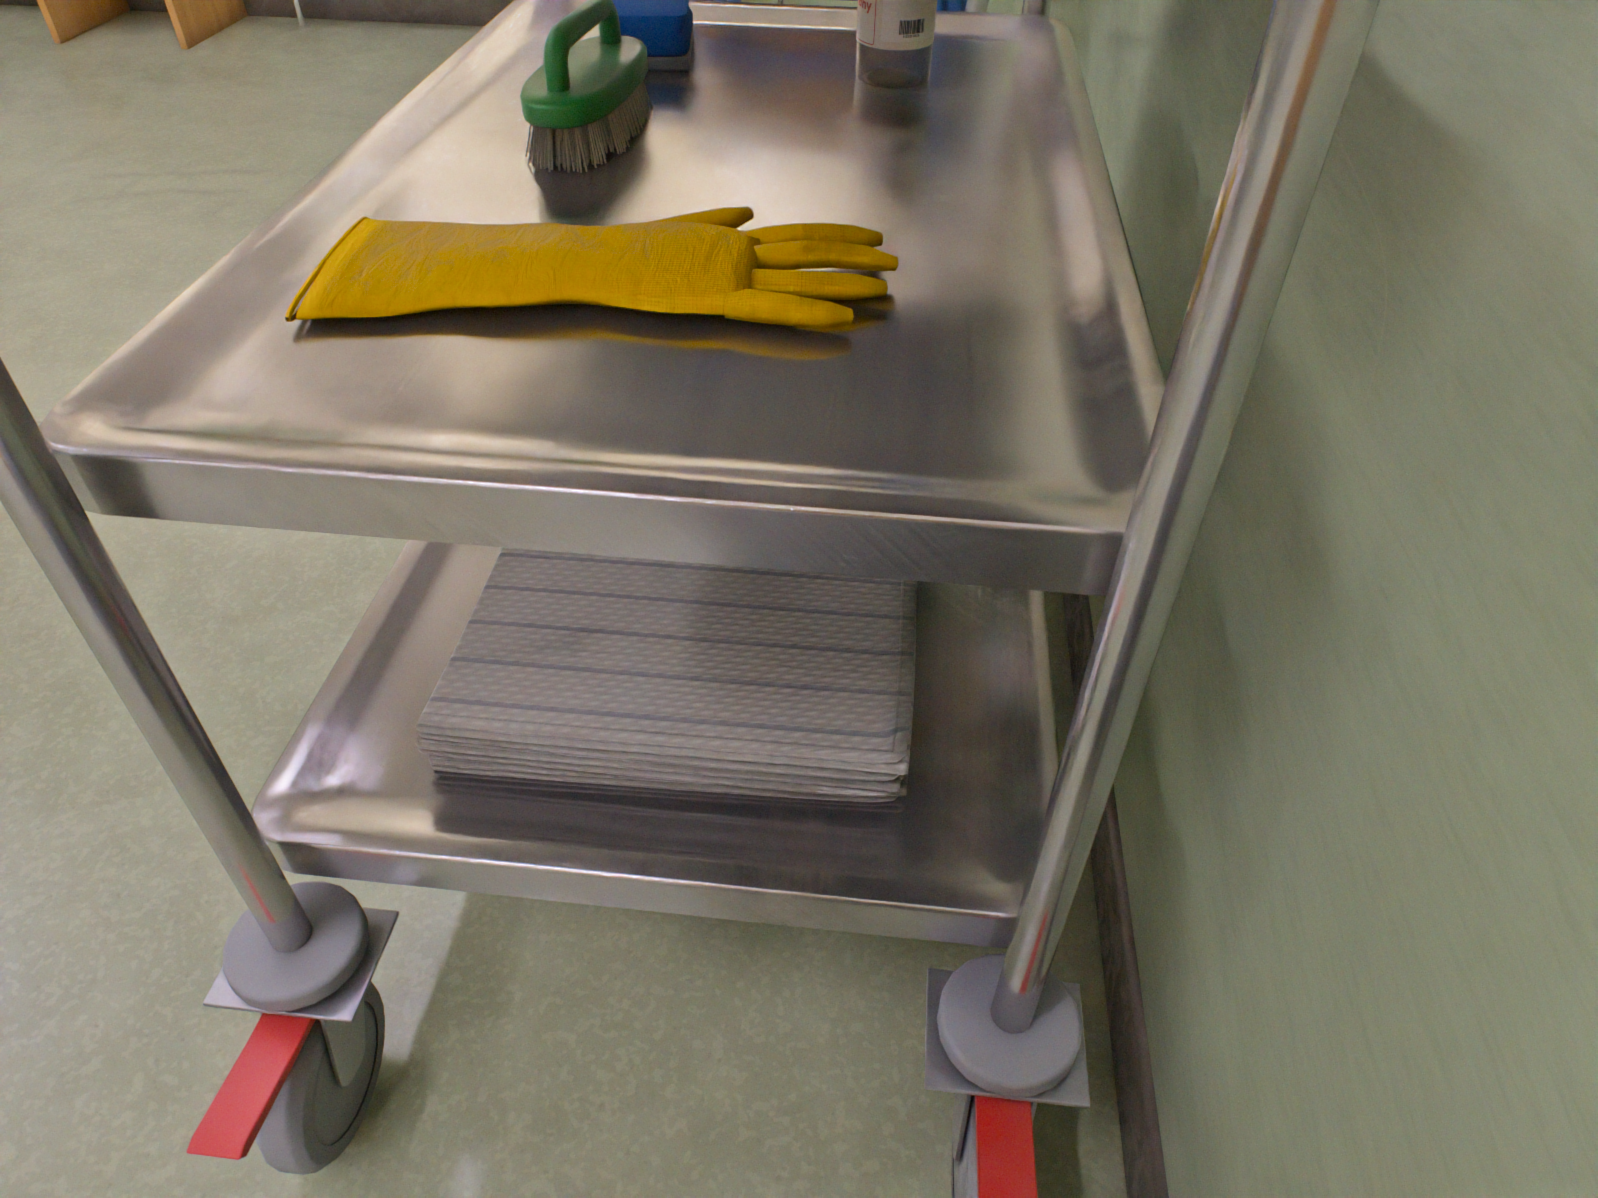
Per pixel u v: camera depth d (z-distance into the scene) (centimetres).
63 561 44.6
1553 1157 31.4
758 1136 75.4
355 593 116.2
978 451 46.9
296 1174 73.3
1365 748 45.3
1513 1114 33.5
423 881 64.5
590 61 71.9
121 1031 80.4
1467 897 36.9
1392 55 48.3
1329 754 48.7
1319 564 51.6
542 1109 76.6
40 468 42.2
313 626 112.4
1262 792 56.4
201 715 103.3
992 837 65.2
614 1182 73.1
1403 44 47.3
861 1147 74.9
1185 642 72.5
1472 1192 35.2
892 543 43.1
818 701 67.2
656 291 54.4
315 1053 67.6
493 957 85.1
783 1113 76.6
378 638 76.0
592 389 50.3
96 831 93.4
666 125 75.9
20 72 242.2
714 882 61.6
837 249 57.2
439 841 63.5
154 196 192.8
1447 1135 36.9
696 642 70.9
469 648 70.3
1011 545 42.5
